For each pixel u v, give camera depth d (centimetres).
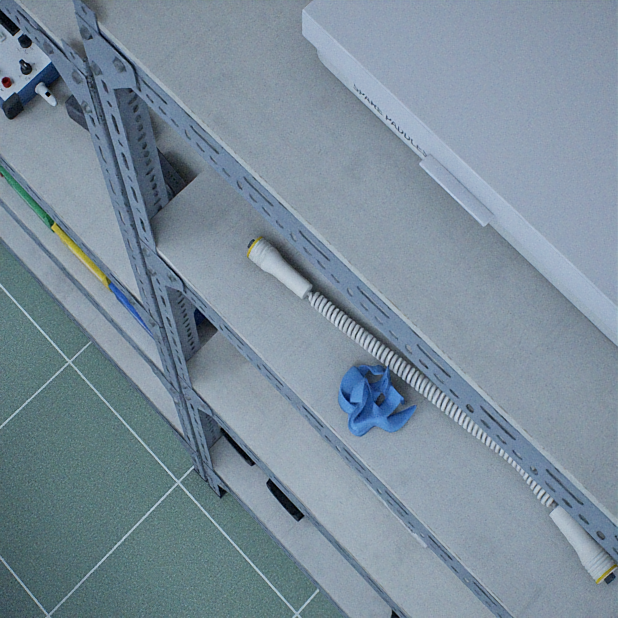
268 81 103.7
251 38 105.5
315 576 227.0
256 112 102.3
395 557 180.6
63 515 253.9
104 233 182.9
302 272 146.0
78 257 213.1
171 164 188.1
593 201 91.9
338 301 144.4
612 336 92.6
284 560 250.2
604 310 90.1
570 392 91.9
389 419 136.6
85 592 247.2
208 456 229.0
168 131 190.6
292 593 247.4
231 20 106.3
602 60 97.3
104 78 115.0
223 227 148.5
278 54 104.8
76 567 249.4
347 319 143.4
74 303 250.3
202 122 102.1
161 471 258.0
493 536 132.6
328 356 141.4
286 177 99.7
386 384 136.8
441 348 93.4
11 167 190.0
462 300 95.1
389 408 137.0
